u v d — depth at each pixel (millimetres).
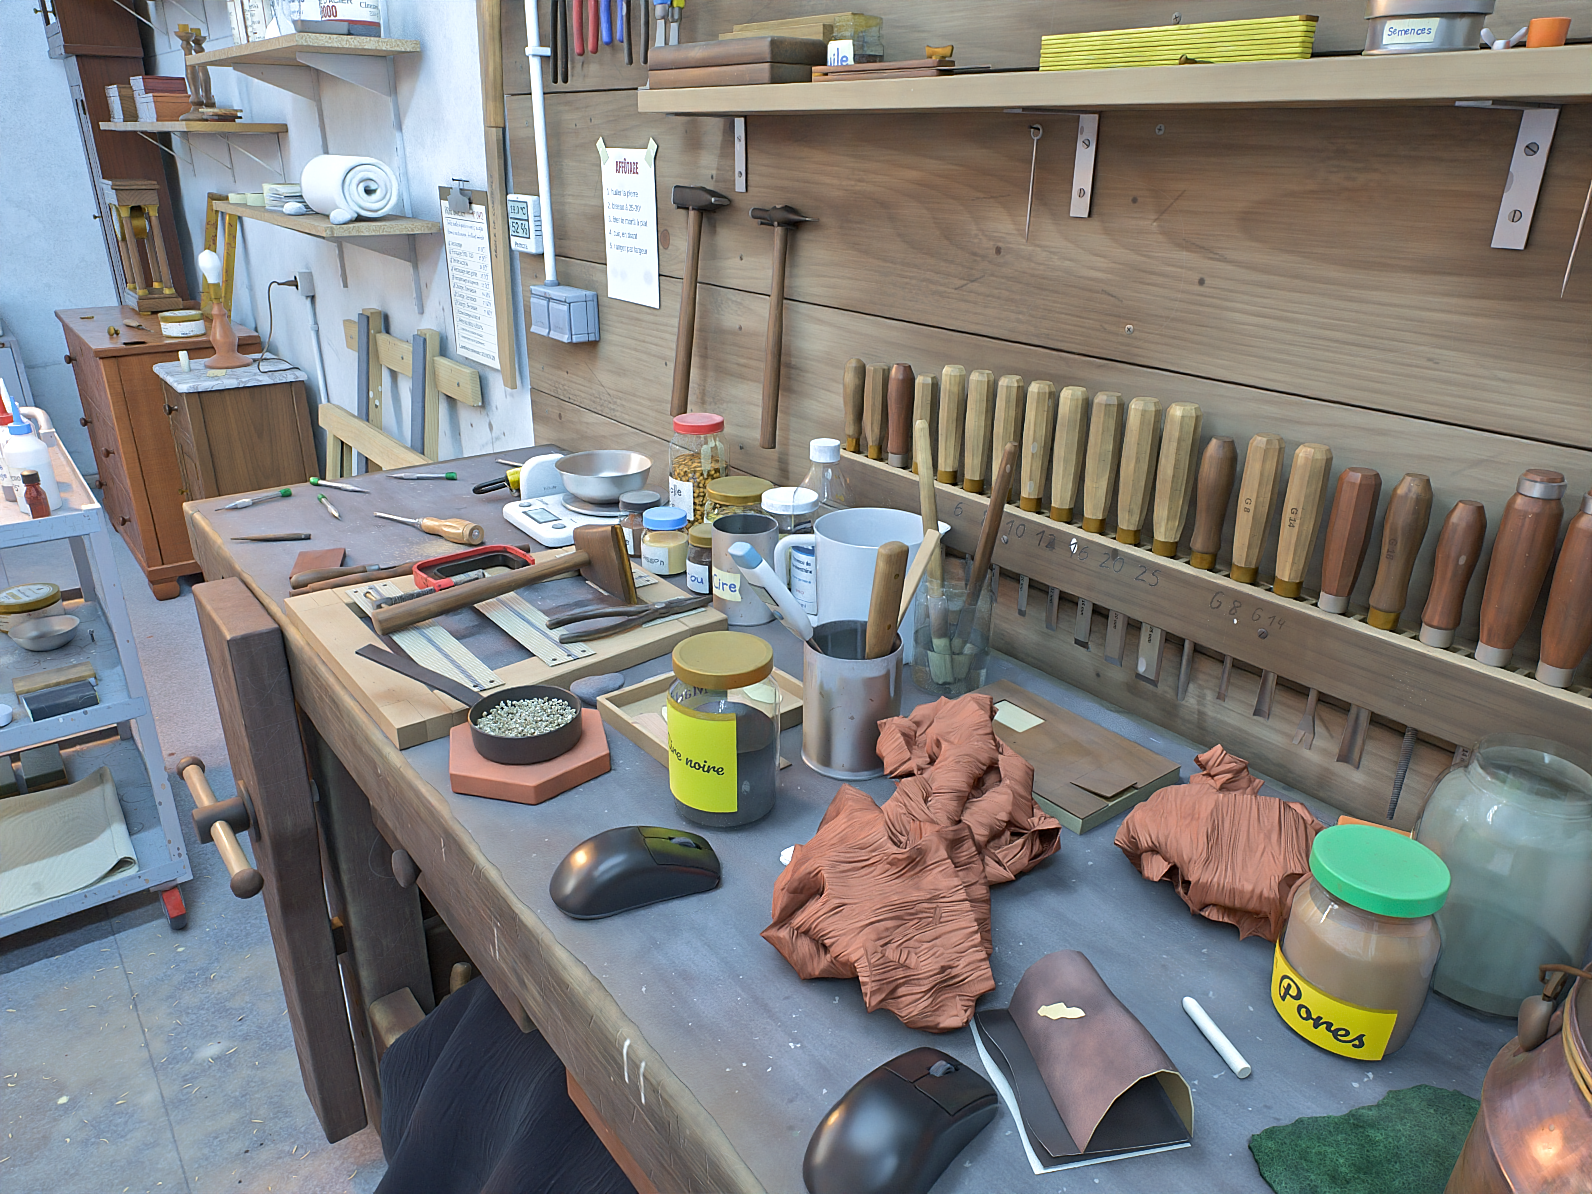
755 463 1470
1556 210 696
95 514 1764
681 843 793
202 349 3328
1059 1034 621
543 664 1073
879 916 660
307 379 3279
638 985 701
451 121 2042
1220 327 895
